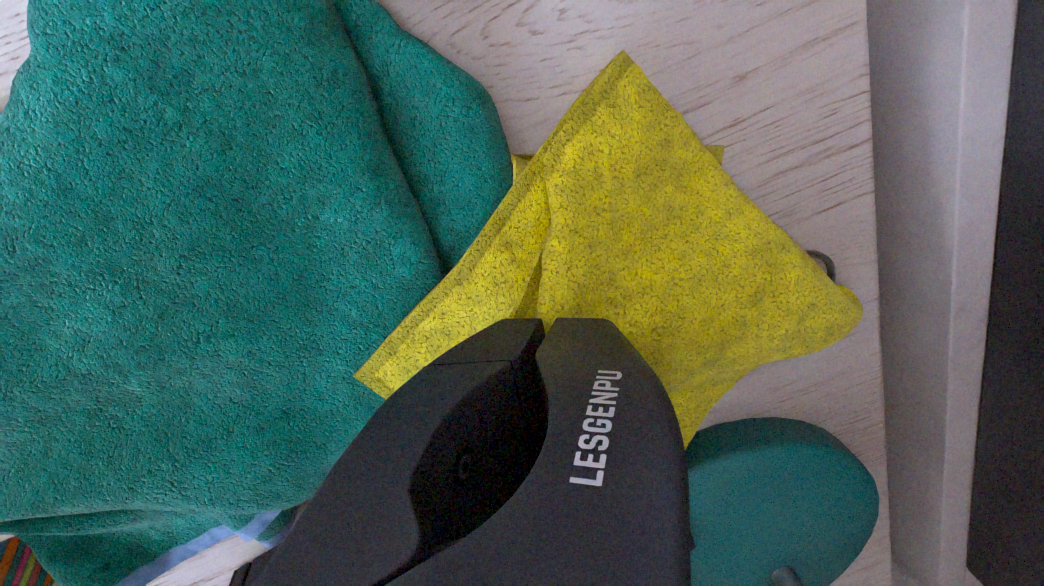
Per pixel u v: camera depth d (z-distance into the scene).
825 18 0.150
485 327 0.152
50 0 0.108
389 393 0.153
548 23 0.141
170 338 0.142
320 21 0.119
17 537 0.197
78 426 0.151
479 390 0.110
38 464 0.149
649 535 0.070
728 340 0.161
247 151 0.132
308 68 0.123
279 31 0.118
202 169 0.131
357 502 0.083
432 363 0.121
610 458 0.082
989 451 0.251
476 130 0.138
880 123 0.207
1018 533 0.256
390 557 0.074
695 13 0.145
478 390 0.109
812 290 0.163
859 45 0.155
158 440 0.153
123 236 0.133
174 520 0.203
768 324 0.162
